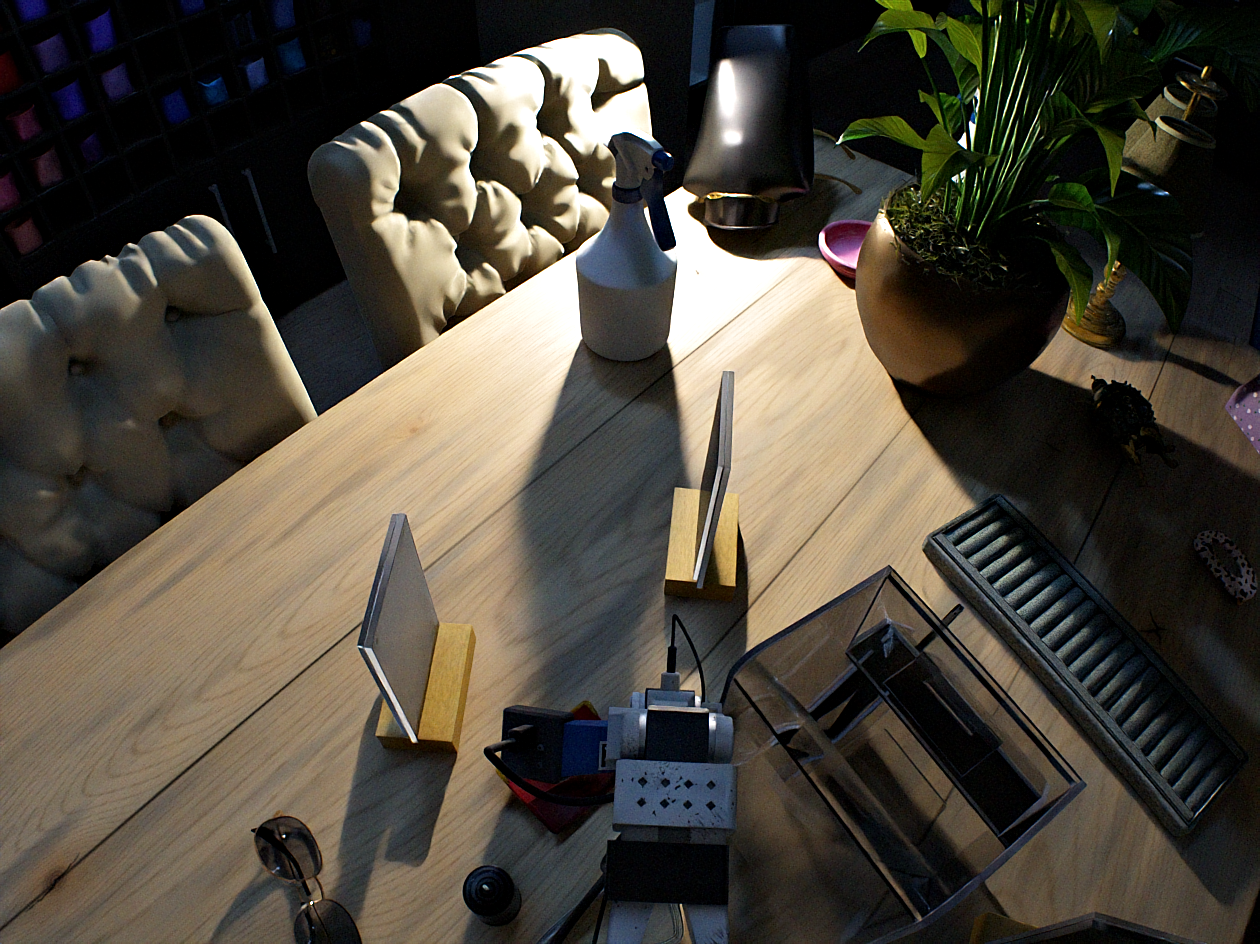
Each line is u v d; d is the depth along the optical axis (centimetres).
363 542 71.3
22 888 49.5
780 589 68.6
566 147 98.7
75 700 60.0
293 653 63.9
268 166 180.7
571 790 56.1
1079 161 288.4
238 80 161.4
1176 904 49.7
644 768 32.8
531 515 73.5
